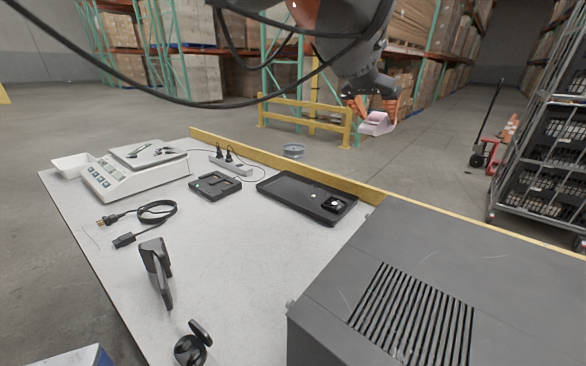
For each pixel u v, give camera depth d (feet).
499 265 1.235
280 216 2.504
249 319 1.500
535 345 0.883
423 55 19.059
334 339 0.886
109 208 2.561
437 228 1.503
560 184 6.297
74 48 0.705
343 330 0.916
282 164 3.478
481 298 1.057
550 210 6.353
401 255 1.283
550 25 42.771
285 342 1.382
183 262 1.907
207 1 0.773
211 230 2.272
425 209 1.698
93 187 2.722
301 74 14.502
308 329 0.916
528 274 1.186
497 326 0.945
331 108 13.183
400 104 17.819
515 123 14.490
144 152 3.140
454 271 1.192
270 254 2.008
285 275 1.815
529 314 0.994
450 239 1.411
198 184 2.912
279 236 2.217
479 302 1.039
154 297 1.622
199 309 1.552
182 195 2.841
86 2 32.614
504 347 0.874
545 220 6.398
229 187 2.809
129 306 1.559
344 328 0.923
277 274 1.822
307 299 1.032
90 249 2.011
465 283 1.128
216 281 1.751
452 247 1.349
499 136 16.235
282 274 1.823
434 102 30.861
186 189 2.974
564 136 5.871
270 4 0.870
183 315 1.513
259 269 1.861
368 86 1.537
